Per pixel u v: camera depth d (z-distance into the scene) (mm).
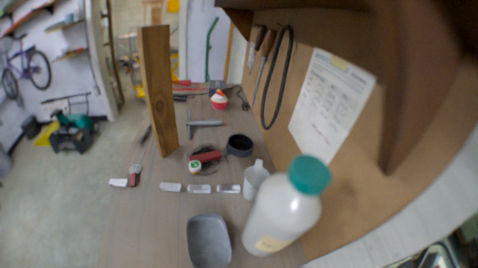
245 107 659
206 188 365
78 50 978
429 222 79
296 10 286
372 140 157
